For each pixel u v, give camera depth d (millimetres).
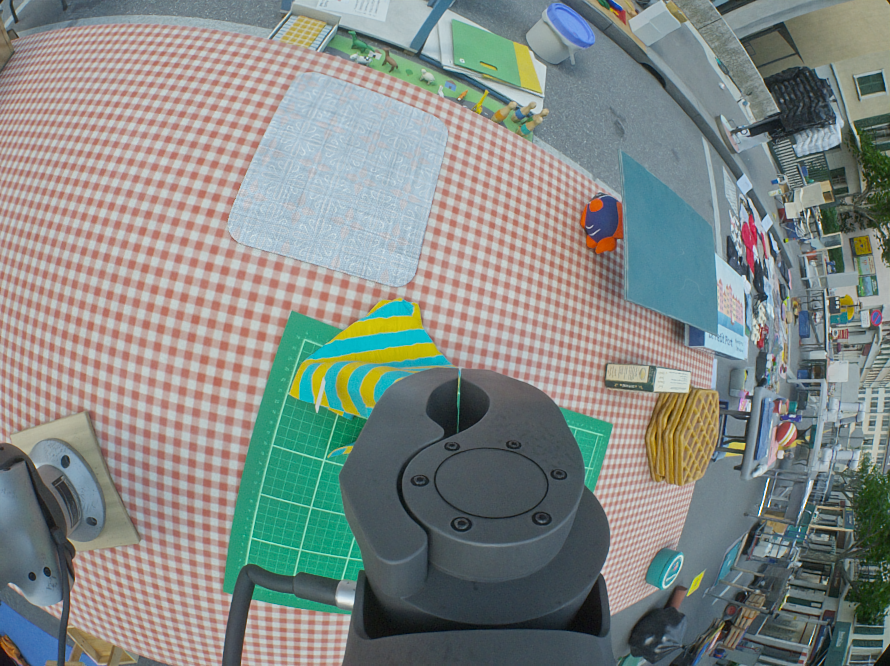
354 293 333
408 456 89
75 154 194
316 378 275
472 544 61
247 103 286
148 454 234
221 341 276
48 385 183
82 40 162
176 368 255
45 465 151
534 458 89
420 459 88
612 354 490
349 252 330
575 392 451
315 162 318
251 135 290
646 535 538
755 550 2968
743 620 2744
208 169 271
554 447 93
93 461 197
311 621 280
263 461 282
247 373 285
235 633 72
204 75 262
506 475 82
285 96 303
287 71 305
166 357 251
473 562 62
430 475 82
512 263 416
